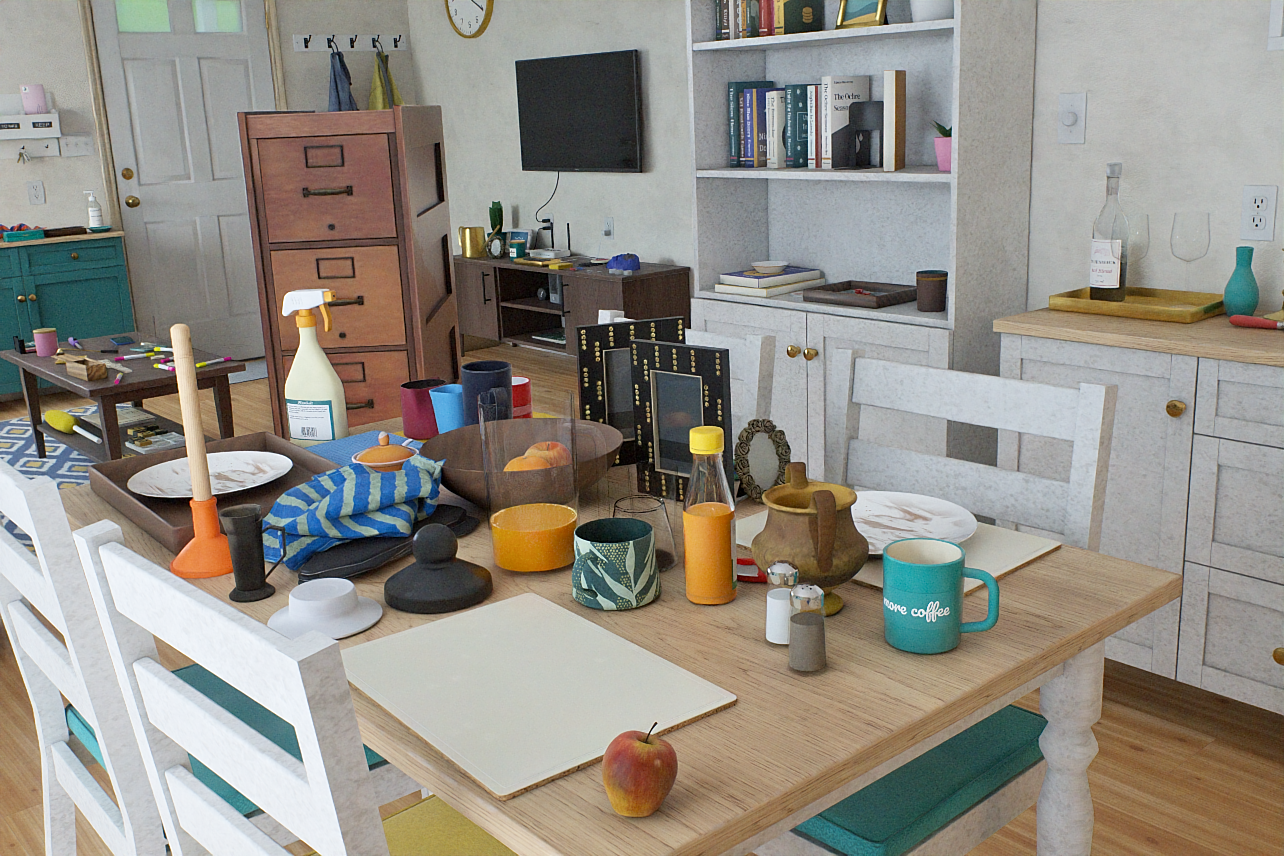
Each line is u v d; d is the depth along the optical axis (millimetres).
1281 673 2356
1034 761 1630
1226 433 2339
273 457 1996
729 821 982
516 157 6768
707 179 3489
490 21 6708
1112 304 2639
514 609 1397
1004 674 1213
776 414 3383
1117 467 2532
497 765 1066
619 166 6024
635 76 5816
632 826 978
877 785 1529
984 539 1550
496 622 1363
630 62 5820
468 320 6673
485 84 6855
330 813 951
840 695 1177
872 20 3093
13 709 2907
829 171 3130
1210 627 2447
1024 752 1607
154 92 6458
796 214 3584
